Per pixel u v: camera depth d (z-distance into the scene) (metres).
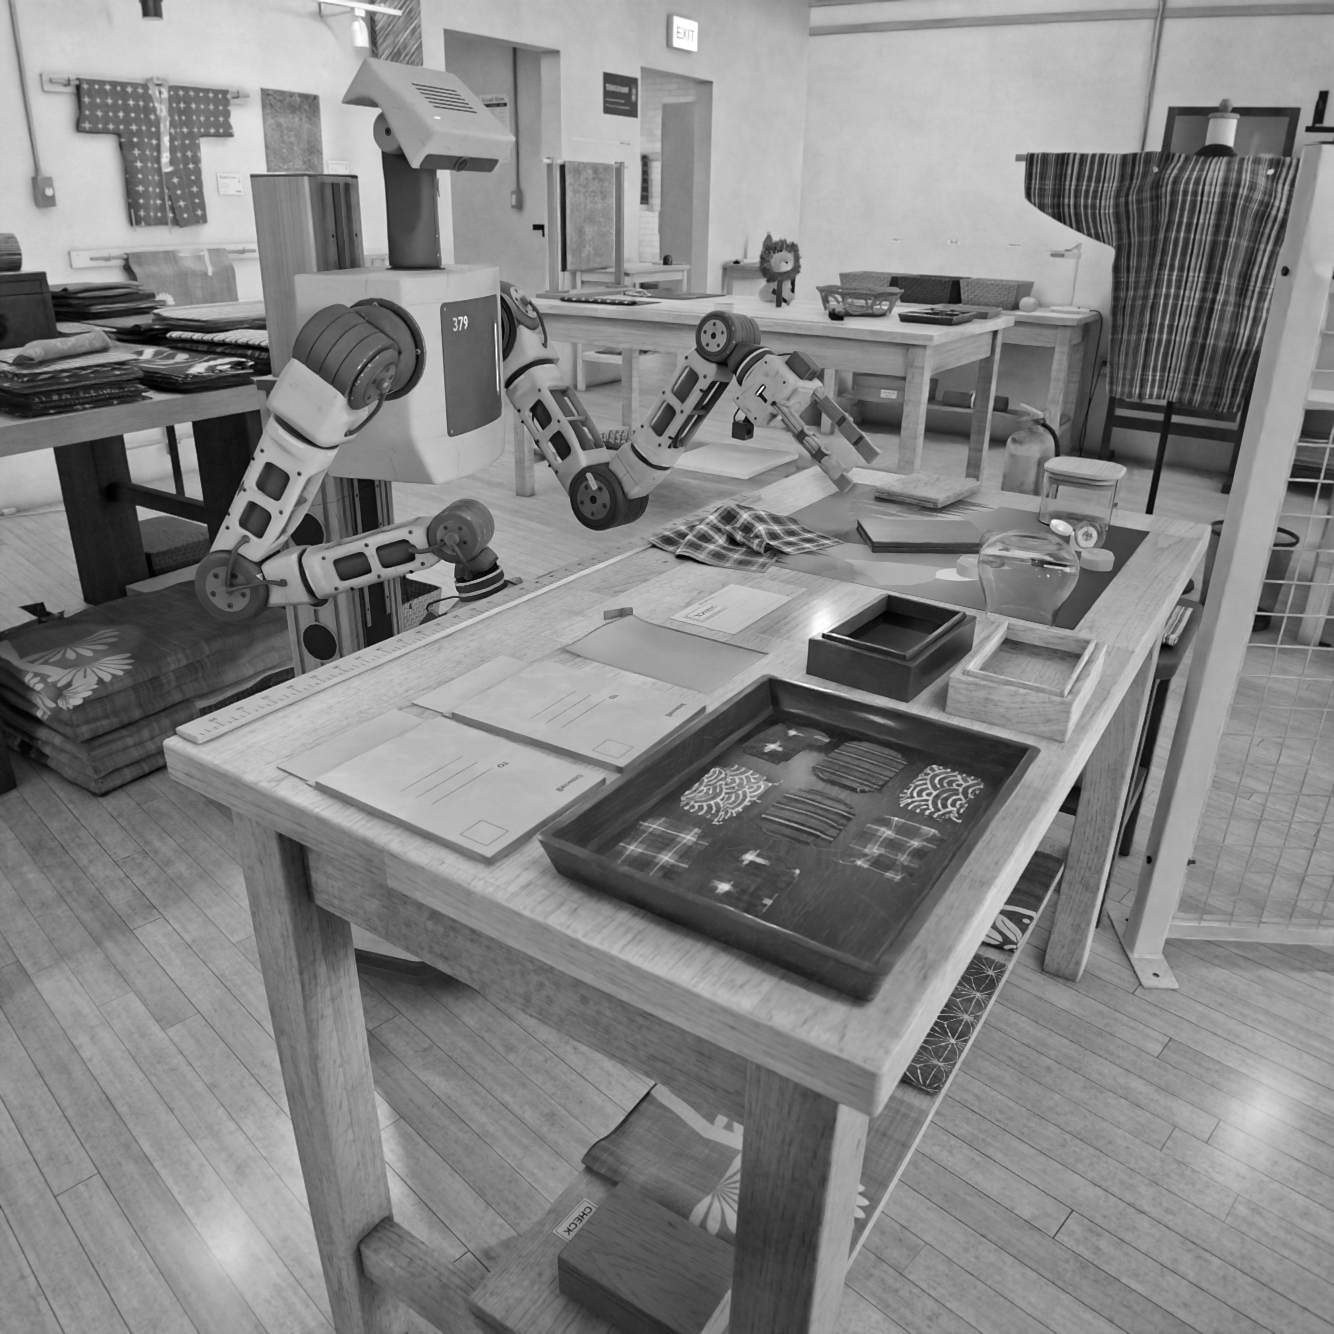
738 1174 1.072
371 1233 1.026
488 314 1.435
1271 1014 1.608
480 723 0.829
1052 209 3.333
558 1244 0.999
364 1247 1.012
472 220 7.268
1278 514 1.459
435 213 1.362
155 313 2.651
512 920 0.627
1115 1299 1.171
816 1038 0.525
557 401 1.599
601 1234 0.956
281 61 4.653
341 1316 1.086
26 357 1.843
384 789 0.729
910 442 3.409
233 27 4.418
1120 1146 1.376
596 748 0.789
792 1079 0.541
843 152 5.644
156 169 4.246
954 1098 1.455
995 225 5.341
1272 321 1.348
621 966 0.586
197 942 1.737
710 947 0.589
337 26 4.846
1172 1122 1.412
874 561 1.237
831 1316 0.696
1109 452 5.284
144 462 4.591
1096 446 5.433
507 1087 1.465
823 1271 0.639
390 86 1.216
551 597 1.109
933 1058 1.221
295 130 4.804
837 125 5.612
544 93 6.296
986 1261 1.219
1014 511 1.457
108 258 4.174
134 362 2.153
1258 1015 1.606
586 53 6.331
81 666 2.147
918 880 0.639
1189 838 1.635
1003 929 1.436
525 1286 0.957
